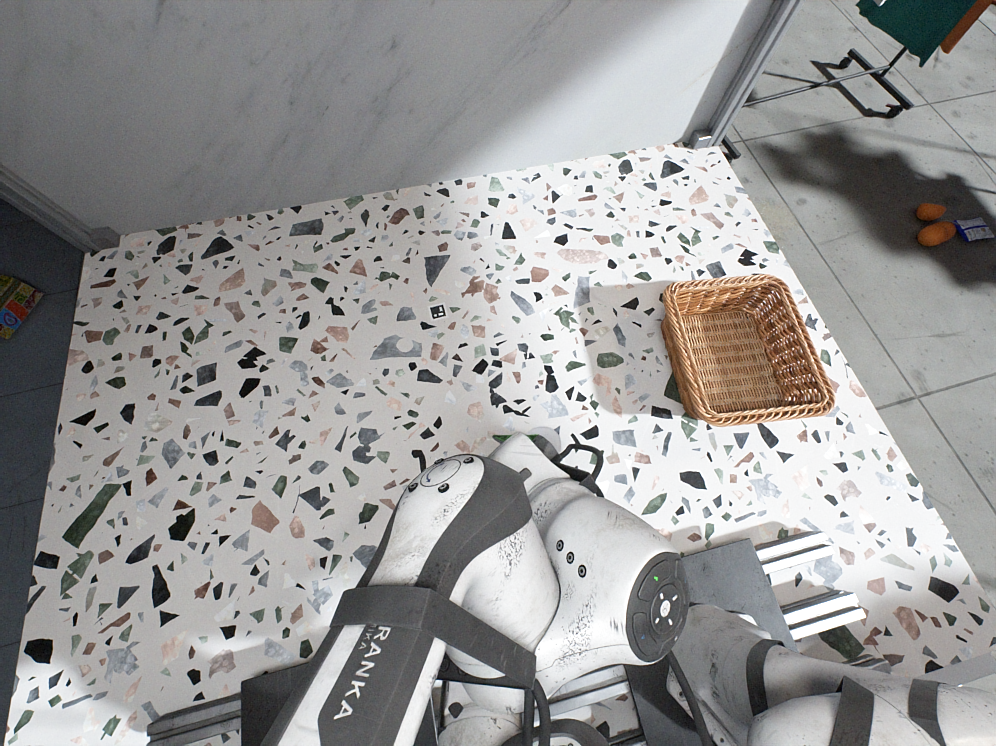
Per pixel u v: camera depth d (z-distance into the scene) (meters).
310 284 0.965
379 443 0.828
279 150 0.903
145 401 0.852
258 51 0.725
